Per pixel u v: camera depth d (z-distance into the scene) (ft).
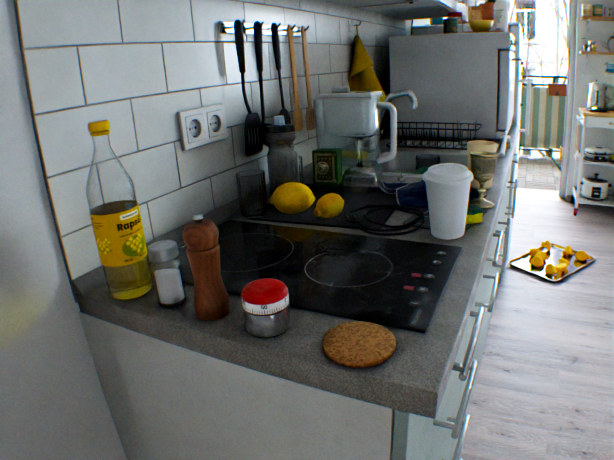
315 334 1.895
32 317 2.194
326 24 4.818
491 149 3.572
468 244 2.669
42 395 2.261
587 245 9.437
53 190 2.221
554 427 4.748
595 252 9.057
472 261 2.443
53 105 2.160
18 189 2.070
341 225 3.104
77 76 2.262
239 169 3.683
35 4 1.972
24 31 1.949
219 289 2.044
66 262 2.340
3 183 1.994
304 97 4.541
